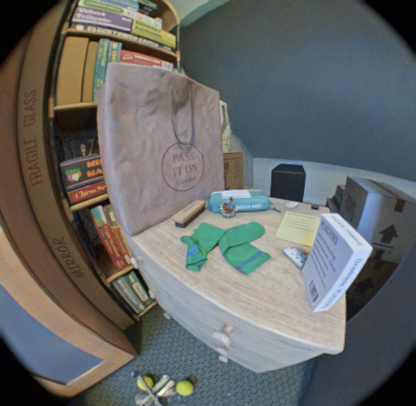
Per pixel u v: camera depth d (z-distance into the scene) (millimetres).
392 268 241
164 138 325
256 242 261
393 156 622
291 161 1819
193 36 502
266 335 119
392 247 249
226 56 641
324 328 81
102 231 379
